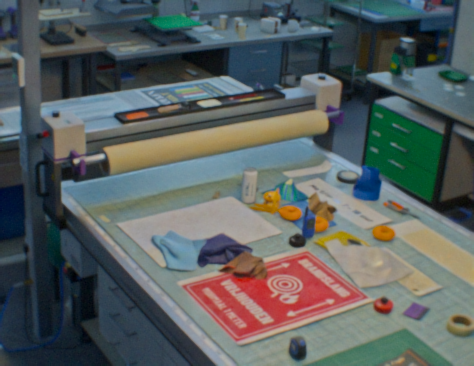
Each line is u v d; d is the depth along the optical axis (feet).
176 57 23.798
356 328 9.102
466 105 17.175
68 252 11.832
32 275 12.791
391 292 9.859
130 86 21.050
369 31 27.820
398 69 18.961
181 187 12.321
